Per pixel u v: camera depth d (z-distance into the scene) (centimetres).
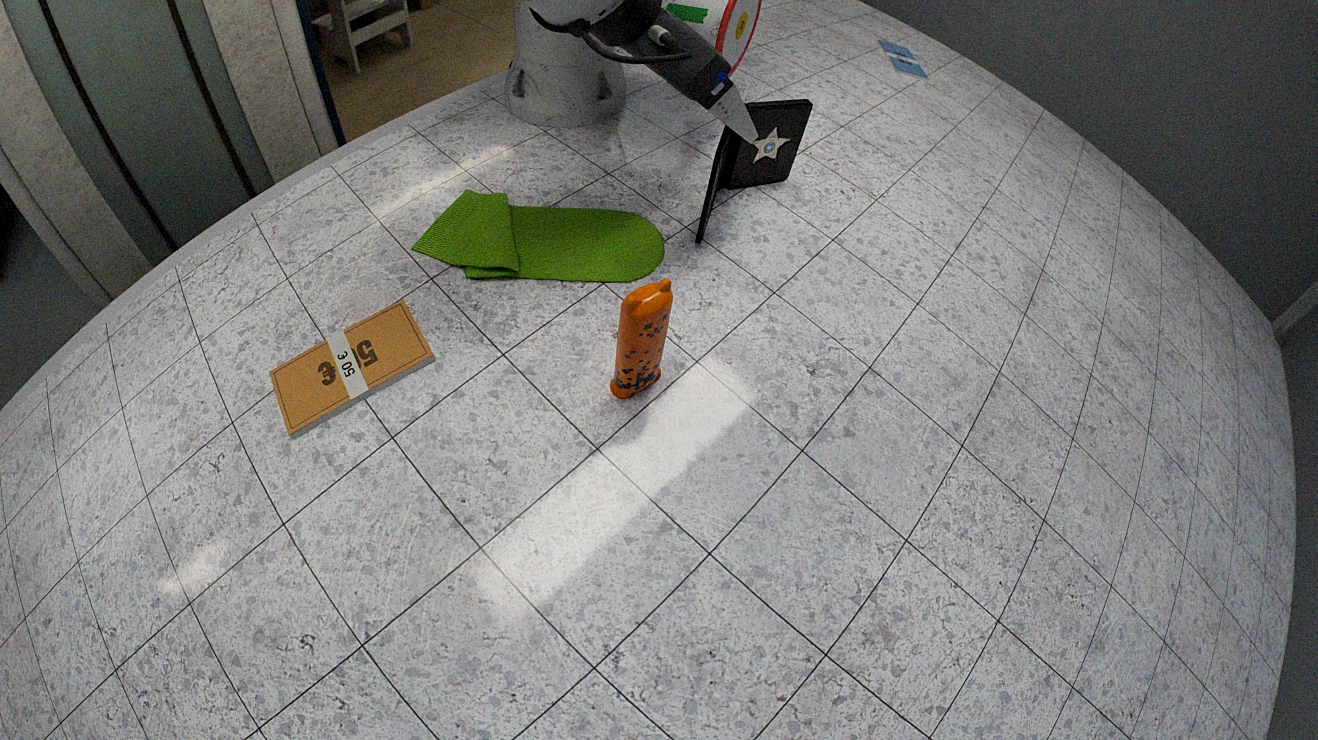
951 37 89.3
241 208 47.4
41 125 31.2
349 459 34.4
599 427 37.9
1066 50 72.4
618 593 31.8
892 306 47.1
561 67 51.9
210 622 26.1
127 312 38.4
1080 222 61.5
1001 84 85.3
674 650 30.0
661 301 31.7
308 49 66.4
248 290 41.3
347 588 29.6
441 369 39.2
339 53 208.1
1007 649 30.4
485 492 34.5
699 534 34.4
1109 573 33.6
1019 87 85.0
